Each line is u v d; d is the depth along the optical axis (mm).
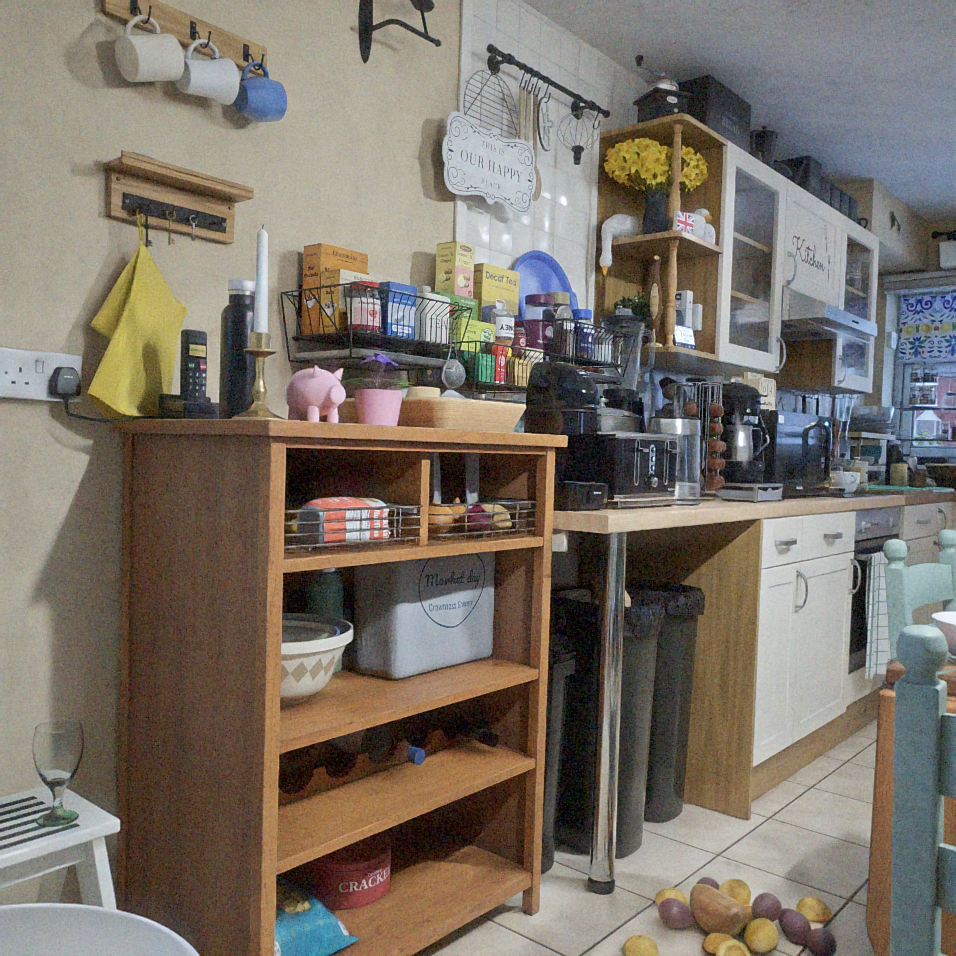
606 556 2081
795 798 2744
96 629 1704
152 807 1654
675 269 2762
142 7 1694
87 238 1654
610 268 2966
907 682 772
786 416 2870
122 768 1714
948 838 1195
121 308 1659
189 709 1569
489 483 2080
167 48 1646
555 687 2149
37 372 1573
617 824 2273
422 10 2150
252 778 1448
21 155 1559
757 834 2469
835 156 3799
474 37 2420
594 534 2885
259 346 1475
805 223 3452
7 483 1568
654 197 2830
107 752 1733
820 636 2943
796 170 3432
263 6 1918
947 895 780
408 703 1679
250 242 1922
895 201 4338
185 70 1704
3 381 1530
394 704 1670
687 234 2737
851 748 3233
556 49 2700
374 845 1889
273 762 1430
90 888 1388
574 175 2803
